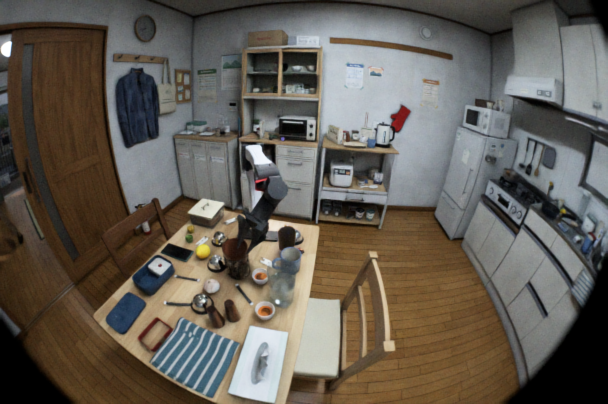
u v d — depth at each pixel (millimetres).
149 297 487
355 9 1787
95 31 956
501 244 884
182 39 2059
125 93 1373
